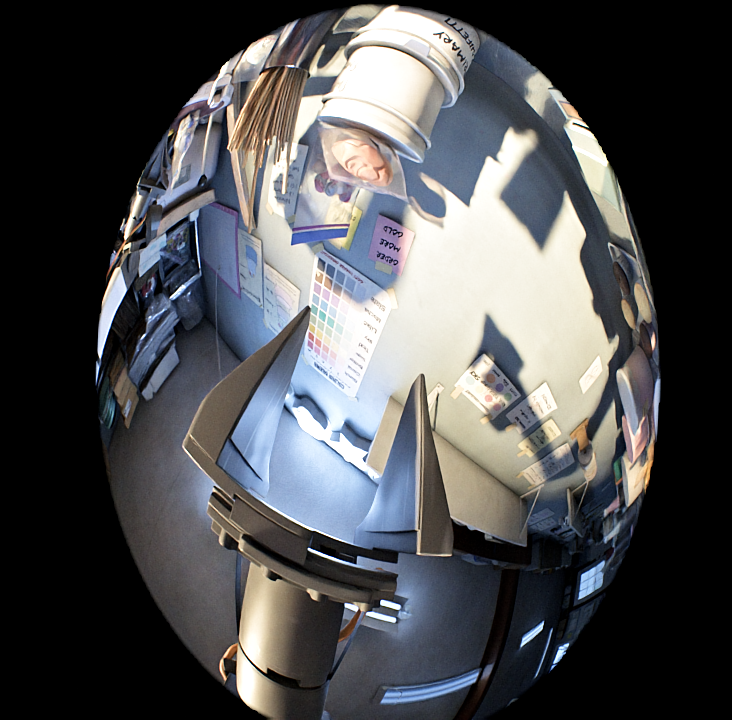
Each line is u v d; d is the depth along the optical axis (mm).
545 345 344
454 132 200
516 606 873
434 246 366
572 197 120
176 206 193
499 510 628
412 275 425
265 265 565
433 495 71
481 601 911
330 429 1036
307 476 1038
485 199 259
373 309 519
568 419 391
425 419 90
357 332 585
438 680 405
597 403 283
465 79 97
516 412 491
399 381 630
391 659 539
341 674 390
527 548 931
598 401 278
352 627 64
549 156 107
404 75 68
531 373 405
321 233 303
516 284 320
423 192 307
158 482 384
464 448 684
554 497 622
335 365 710
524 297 323
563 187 126
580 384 310
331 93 87
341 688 305
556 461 497
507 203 238
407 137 130
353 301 529
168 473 481
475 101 129
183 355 864
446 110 173
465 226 312
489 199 254
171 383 718
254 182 149
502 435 568
